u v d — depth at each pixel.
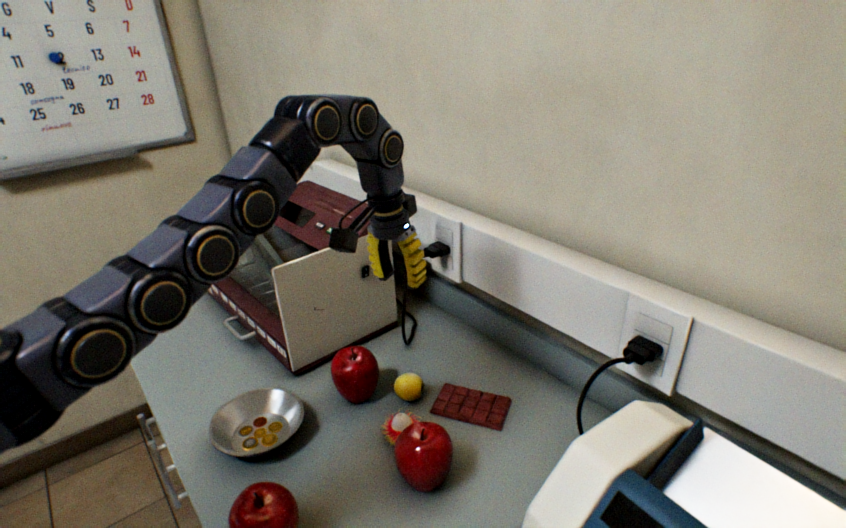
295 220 0.963
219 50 1.626
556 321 0.743
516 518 0.611
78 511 1.706
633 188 0.628
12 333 0.338
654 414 0.473
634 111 0.594
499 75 0.739
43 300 1.682
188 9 1.637
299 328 0.833
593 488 0.423
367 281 0.896
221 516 0.634
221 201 0.419
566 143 0.685
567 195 0.713
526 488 0.649
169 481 0.898
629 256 0.665
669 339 0.590
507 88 0.735
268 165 0.441
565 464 0.447
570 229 0.729
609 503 0.411
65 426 1.873
